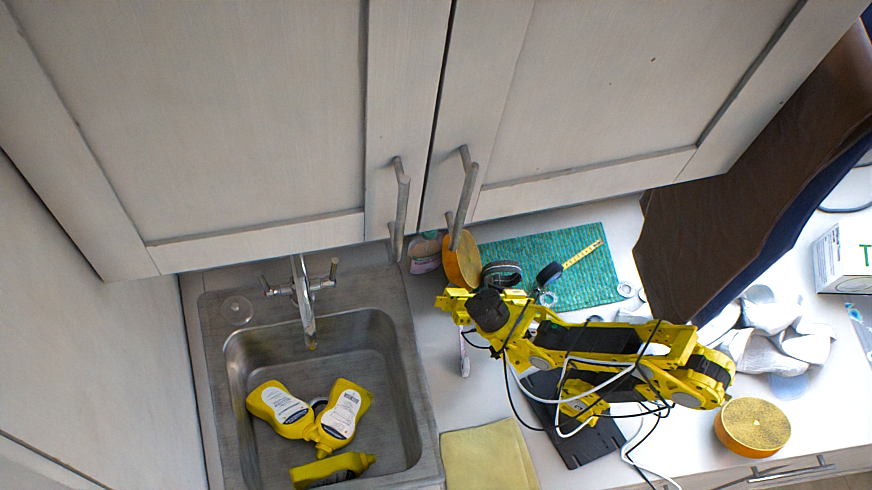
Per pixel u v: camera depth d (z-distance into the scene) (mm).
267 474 1637
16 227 689
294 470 1543
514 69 706
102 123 684
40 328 694
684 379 1086
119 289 1027
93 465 767
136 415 982
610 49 722
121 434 892
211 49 626
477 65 691
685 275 1152
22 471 616
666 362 1063
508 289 1415
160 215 831
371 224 916
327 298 1534
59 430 690
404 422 1596
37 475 636
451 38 654
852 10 740
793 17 732
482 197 908
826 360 1497
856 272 1457
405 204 806
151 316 1206
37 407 649
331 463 1549
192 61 634
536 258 1557
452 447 1439
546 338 1233
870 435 1456
